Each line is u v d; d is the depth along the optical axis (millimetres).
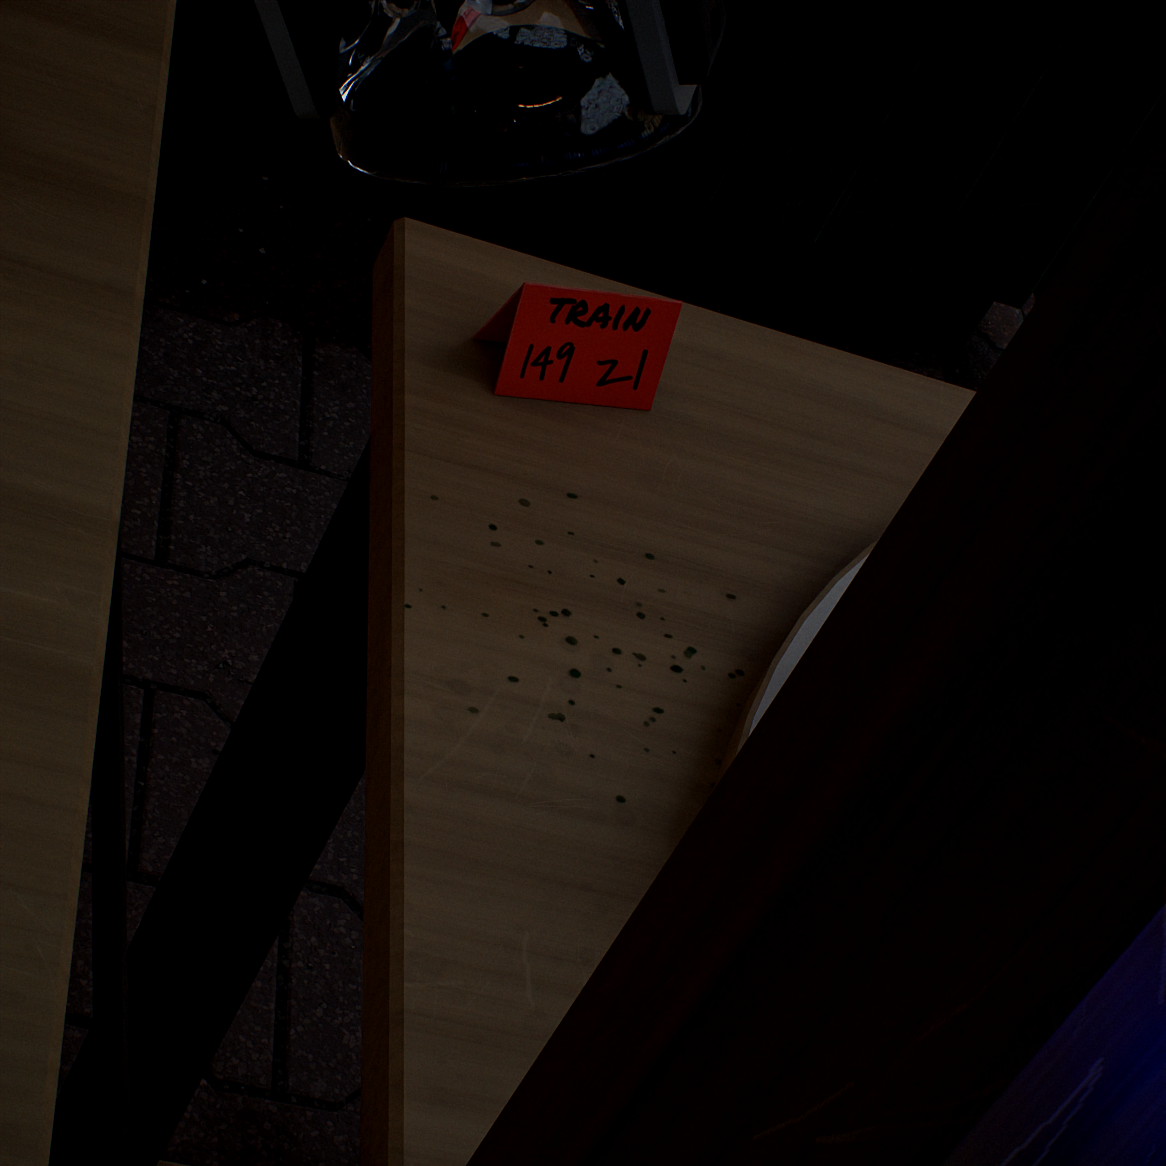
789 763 248
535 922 757
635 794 807
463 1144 695
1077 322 216
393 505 857
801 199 2285
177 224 2172
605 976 279
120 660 682
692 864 265
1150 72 2214
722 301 2405
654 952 268
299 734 1054
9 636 614
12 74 758
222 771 1108
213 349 2084
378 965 740
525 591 850
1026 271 2350
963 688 219
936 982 210
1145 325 205
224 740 1813
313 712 1046
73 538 643
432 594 832
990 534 221
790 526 927
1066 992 198
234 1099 1620
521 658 828
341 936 1738
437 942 737
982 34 2182
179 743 1795
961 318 2459
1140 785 189
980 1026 204
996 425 225
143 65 785
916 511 236
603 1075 273
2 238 708
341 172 2310
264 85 2251
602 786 804
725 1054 245
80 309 701
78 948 1649
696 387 961
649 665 849
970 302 2446
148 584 1884
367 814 791
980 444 227
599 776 806
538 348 910
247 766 1068
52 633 620
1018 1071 203
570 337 913
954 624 223
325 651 1023
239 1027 1656
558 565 865
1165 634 191
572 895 769
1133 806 189
